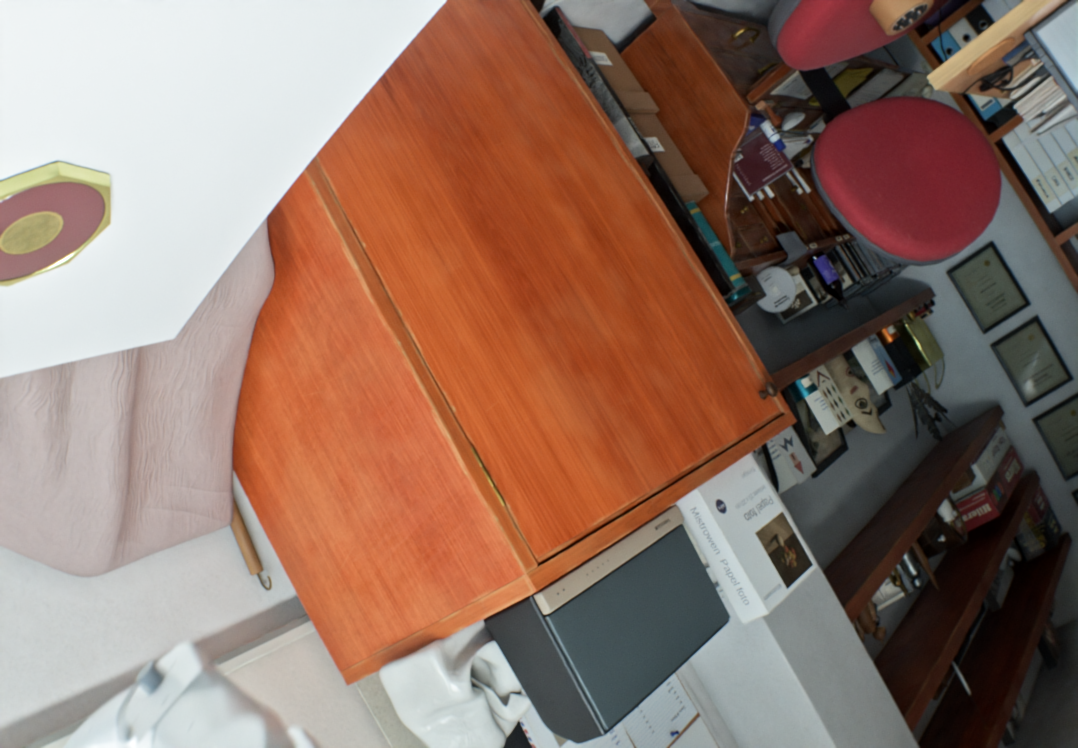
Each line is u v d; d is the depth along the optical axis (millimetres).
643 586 1217
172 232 577
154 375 1093
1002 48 1245
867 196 1591
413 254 1161
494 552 1038
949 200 1659
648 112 2247
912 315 3137
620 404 1282
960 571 2675
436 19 1478
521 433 1128
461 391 1098
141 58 409
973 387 3431
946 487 2581
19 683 1016
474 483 1035
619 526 1152
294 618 1327
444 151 1309
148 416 1120
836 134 1656
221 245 633
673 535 1310
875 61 2425
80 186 459
